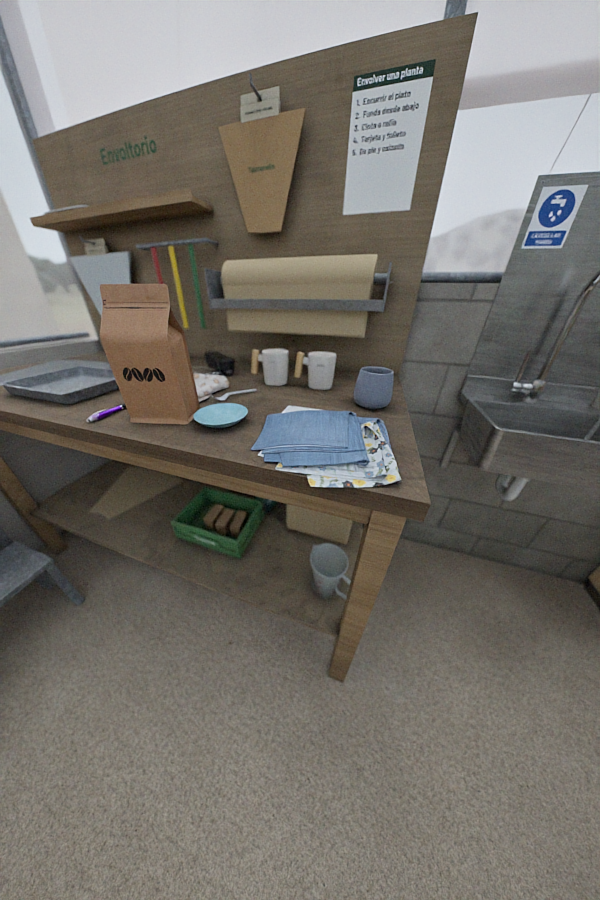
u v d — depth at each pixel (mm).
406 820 580
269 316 798
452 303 771
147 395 489
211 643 907
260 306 762
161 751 675
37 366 992
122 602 1026
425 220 682
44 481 1198
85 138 847
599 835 549
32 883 494
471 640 918
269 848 546
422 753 676
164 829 565
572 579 1115
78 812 580
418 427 1003
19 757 652
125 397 498
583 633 931
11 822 560
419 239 706
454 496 1104
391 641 917
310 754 676
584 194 575
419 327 832
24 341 1079
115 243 1008
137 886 500
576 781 623
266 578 830
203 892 497
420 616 993
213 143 745
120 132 805
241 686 802
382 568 458
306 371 940
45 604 1009
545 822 570
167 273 1001
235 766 655
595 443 553
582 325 693
